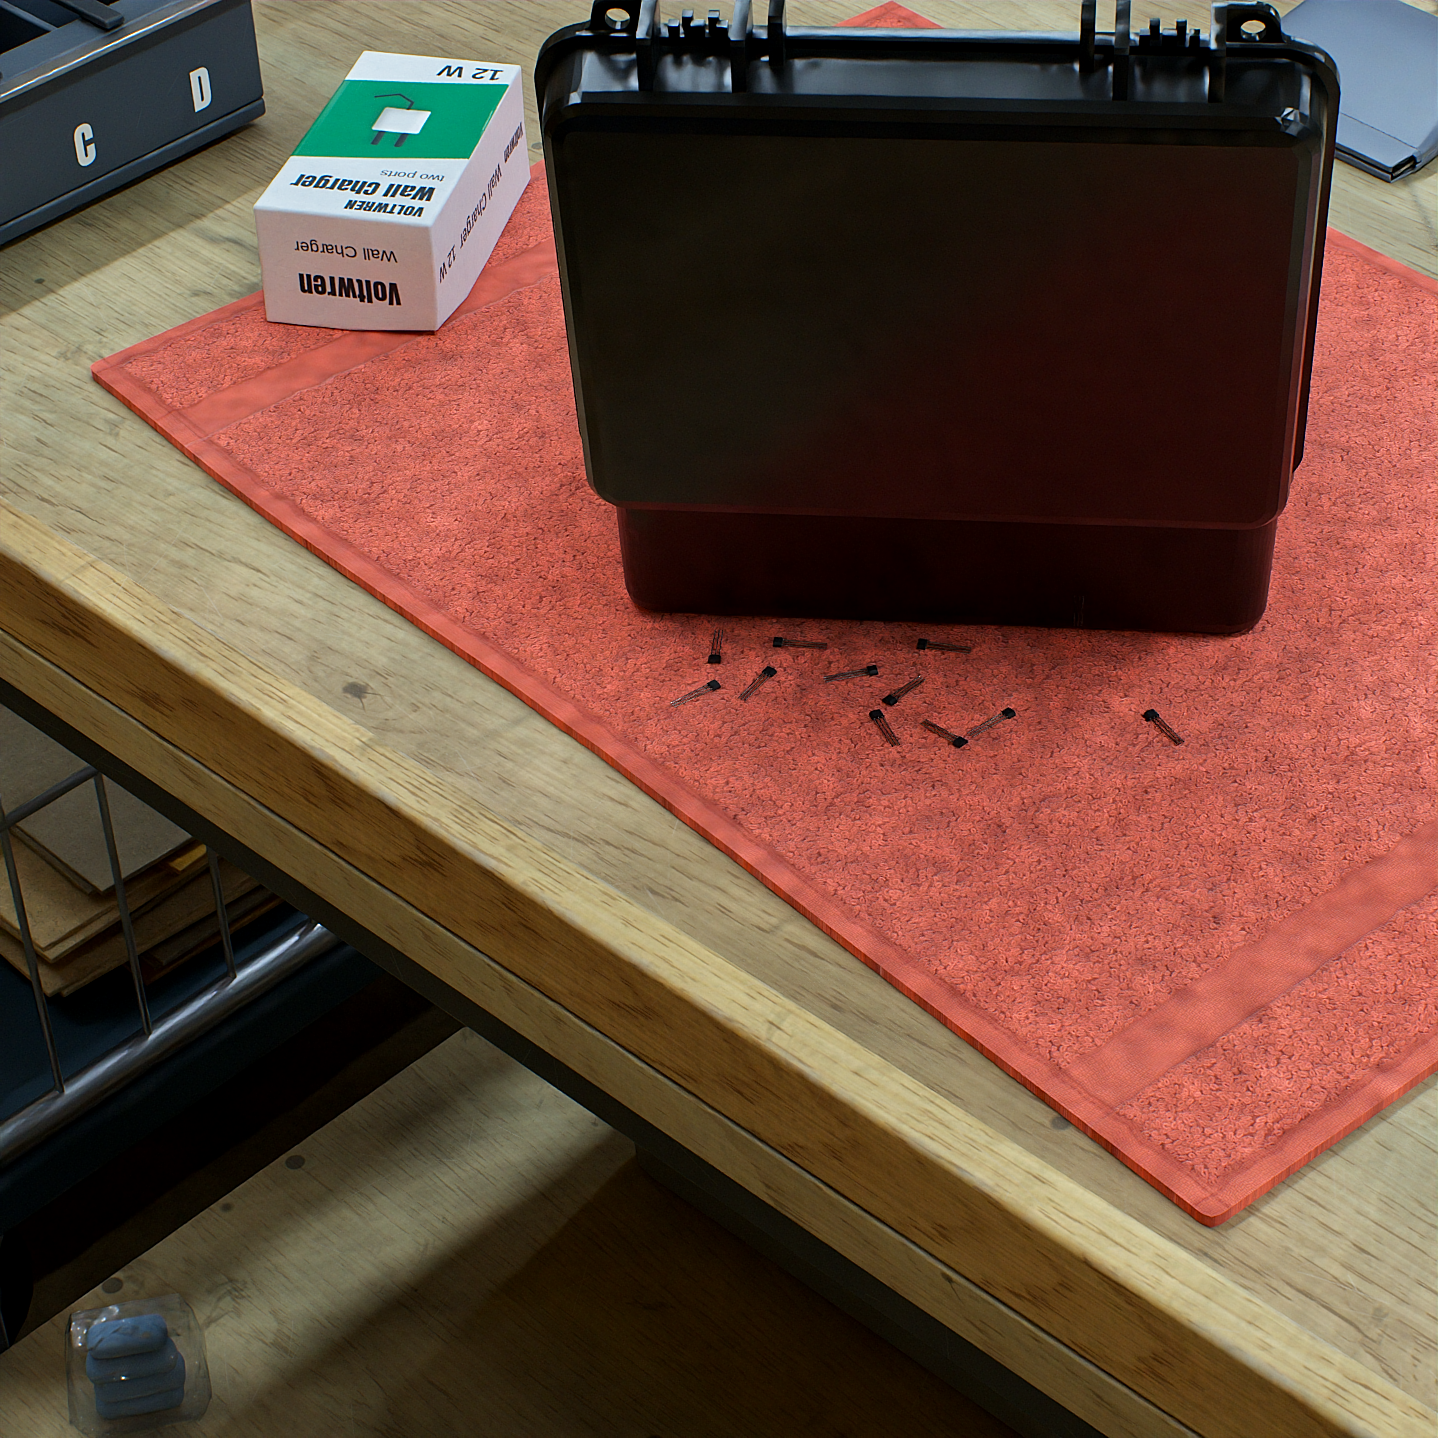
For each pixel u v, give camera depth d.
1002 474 1.029
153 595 1.102
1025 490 1.034
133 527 1.199
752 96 0.934
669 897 1.042
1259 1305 0.858
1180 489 1.027
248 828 1.095
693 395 1.016
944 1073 0.981
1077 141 0.927
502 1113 1.840
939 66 0.936
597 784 1.084
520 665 1.125
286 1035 1.980
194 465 1.227
